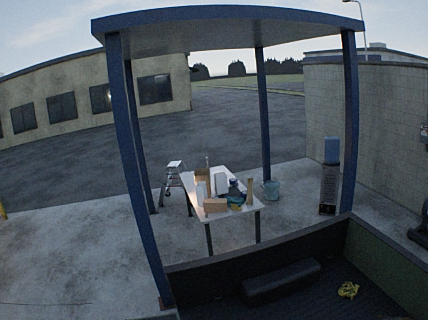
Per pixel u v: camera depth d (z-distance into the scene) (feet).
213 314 5.833
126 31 5.731
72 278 9.386
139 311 7.894
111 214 15.192
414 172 10.982
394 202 12.638
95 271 9.998
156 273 7.648
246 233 12.355
